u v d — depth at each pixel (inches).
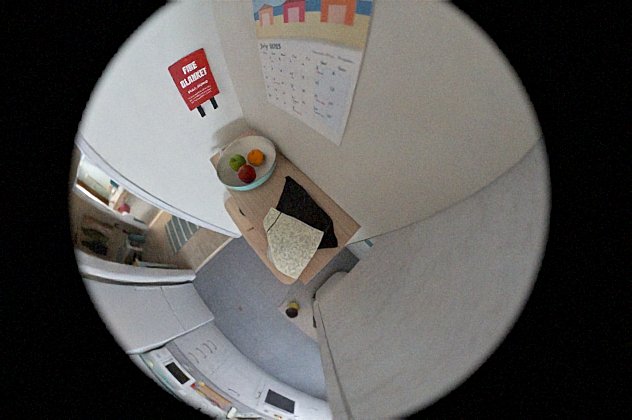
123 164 10.30
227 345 38.07
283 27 5.71
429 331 2.23
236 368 26.88
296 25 5.18
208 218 41.56
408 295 4.91
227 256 63.89
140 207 70.70
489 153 3.01
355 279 12.28
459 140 4.35
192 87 13.57
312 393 28.12
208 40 9.31
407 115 6.10
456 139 4.48
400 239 11.04
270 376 34.03
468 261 2.96
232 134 28.91
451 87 3.02
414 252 7.53
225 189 39.82
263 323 51.09
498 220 2.22
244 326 49.28
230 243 66.68
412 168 8.19
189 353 17.62
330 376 2.94
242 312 52.61
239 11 4.81
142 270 24.98
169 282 39.97
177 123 16.74
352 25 3.66
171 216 70.22
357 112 8.67
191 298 44.76
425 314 3.08
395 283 6.71
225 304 53.37
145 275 25.10
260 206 21.57
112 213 30.25
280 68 9.89
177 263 58.79
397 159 8.79
